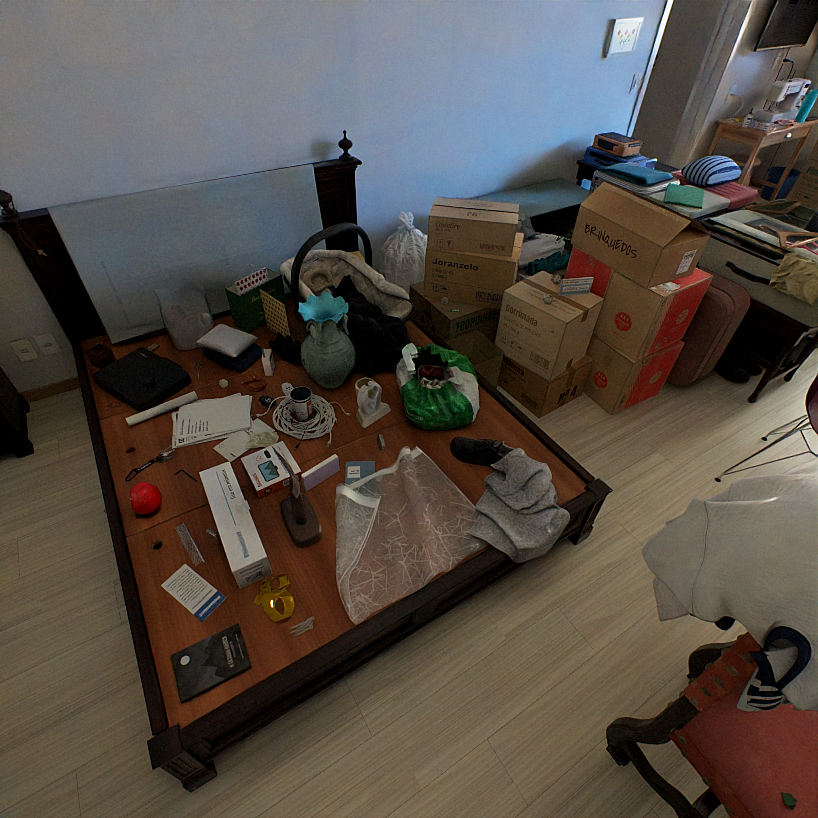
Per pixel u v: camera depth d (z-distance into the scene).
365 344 2.200
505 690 1.640
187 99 2.169
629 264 2.211
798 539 0.773
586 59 3.145
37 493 2.173
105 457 1.906
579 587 1.907
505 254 2.429
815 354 3.032
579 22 2.959
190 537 1.673
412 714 1.584
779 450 2.447
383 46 2.462
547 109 3.219
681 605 0.944
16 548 1.979
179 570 1.590
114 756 1.488
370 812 1.405
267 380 2.278
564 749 1.524
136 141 2.163
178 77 2.105
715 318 2.413
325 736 1.536
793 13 3.772
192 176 2.361
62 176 2.100
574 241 2.458
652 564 1.024
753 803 1.072
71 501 2.147
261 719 1.429
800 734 1.165
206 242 2.427
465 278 2.528
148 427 2.047
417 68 2.616
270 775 1.462
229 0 2.041
